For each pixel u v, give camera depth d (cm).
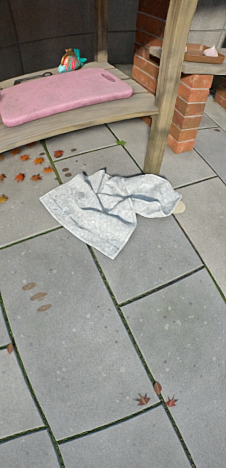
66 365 58.3
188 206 84.3
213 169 95.2
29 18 75.2
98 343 61.5
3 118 58.6
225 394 51.9
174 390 54.0
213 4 94.8
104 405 52.6
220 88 119.1
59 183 89.6
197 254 75.3
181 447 45.7
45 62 95.4
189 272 72.2
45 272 71.8
